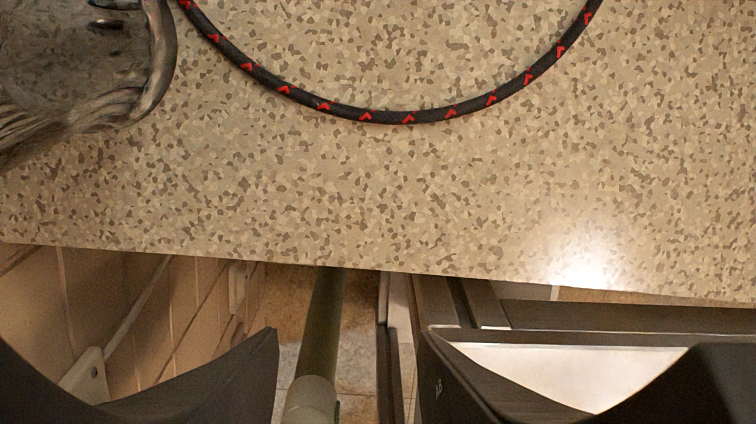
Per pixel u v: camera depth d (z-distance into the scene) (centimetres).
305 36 19.3
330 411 42.1
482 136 21.0
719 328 27.9
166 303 55.1
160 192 21.5
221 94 20.0
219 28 19.0
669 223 22.7
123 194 21.4
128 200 21.5
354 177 21.5
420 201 22.0
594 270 23.5
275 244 22.5
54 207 21.5
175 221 22.0
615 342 25.6
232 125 20.5
